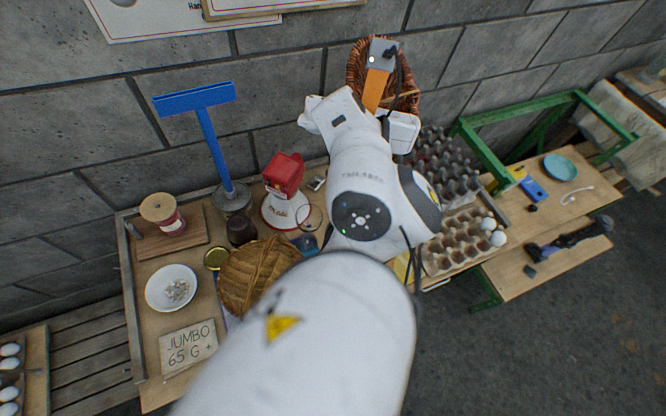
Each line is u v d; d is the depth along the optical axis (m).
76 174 0.664
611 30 1.046
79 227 0.802
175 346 0.647
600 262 1.622
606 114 1.232
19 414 0.926
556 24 0.894
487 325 1.384
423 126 0.996
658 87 1.263
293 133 0.832
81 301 1.147
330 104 0.386
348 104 0.380
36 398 0.969
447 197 0.873
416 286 0.237
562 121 1.613
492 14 0.758
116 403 1.020
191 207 0.815
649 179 1.251
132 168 0.708
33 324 1.109
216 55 0.564
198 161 0.776
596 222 1.001
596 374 1.328
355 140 0.372
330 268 0.189
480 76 0.962
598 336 1.416
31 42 0.438
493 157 1.036
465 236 0.857
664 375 1.359
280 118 0.764
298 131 0.833
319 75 0.699
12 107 0.499
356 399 0.128
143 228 0.770
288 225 0.818
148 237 0.760
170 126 0.653
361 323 0.156
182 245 0.759
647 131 1.207
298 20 0.570
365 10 0.608
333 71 0.706
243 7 0.504
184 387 0.626
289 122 0.796
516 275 1.232
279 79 0.664
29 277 0.904
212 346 0.655
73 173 0.655
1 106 0.492
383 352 0.153
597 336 1.415
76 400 1.018
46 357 1.028
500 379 1.275
